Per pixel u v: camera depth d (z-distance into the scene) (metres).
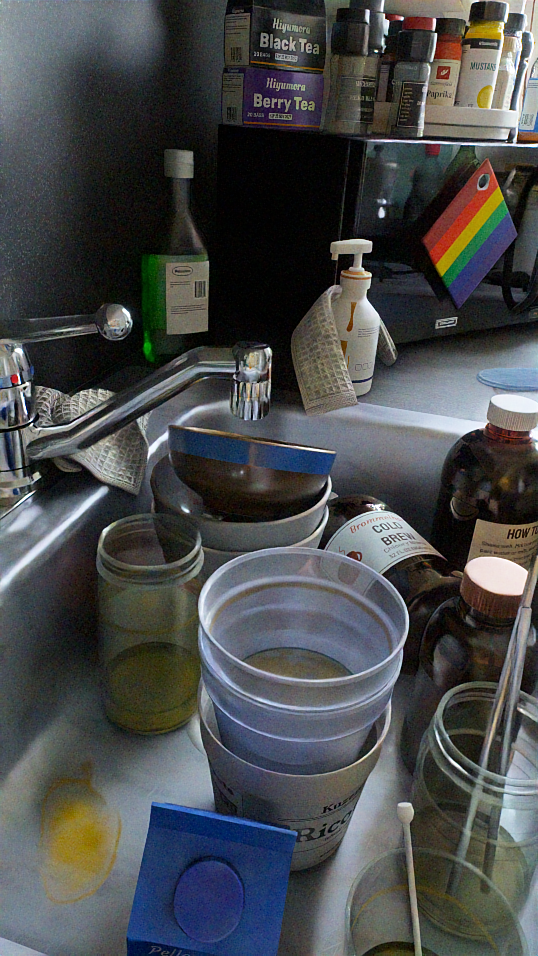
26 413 0.506
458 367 0.905
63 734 0.508
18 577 0.462
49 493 0.550
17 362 0.488
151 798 0.471
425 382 0.845
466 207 0.867
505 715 0.400
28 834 0.443
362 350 0.758
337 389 0.727
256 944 0.310
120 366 0.829
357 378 0.772
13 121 0.585
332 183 0.820
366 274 0.739
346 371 0.732
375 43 0.811
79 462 0.545
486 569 0.440
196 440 0.526
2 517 0.498
